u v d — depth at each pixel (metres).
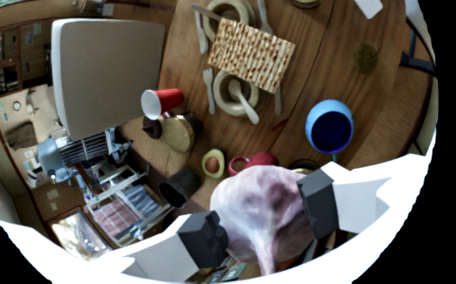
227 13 0.385
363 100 0.261
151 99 0.499
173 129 0.472
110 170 2.213
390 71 0.206
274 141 0.403
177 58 0.513
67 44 0.791
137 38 1.215
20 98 1.443
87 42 0.901
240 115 0.400
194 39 0.465
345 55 0.269
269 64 0.339
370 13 0.201
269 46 0.330
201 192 1.637
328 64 0.296
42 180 2.052
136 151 2.152
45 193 1.957
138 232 1.713
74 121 0.999
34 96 1.648
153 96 0.500
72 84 0.911
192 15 0.451
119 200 1.510
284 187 0.058
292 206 0.052
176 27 0.490
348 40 0.257
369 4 0.195
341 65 0.279
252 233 0.050
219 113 0.474
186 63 0.498
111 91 1.199
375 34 0.213
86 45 0.903
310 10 0.289
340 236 0.716
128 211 1.442
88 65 0.968
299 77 0.339
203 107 0.499
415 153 0.361
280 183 0.059
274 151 0.406
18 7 0.945
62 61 0.801
